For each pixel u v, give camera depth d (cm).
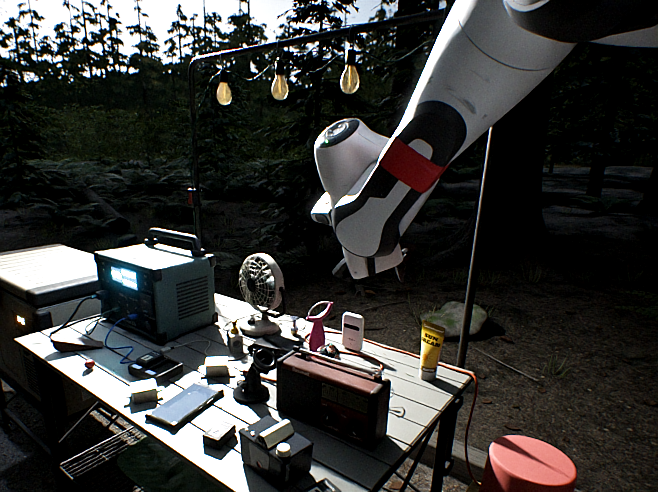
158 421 85.7
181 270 119.6
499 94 40.1
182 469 133.4
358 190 57.9
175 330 122.3
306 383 83.1
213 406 92.0
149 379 100.3
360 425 77.9
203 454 77.6
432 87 42.2
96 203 735.3
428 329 100.6
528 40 35.3
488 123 42.7
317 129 427.7
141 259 123.3
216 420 87.3
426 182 46.9
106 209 693.2
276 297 121.2
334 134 63.1
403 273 87.1
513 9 26.5
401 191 49.9
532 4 25.0
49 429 132.8
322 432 83.9
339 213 58.8
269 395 96.0
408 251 83.1
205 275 126.6
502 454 86.5
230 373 105.4
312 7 424.7
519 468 82.7
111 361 111.4
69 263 174.3
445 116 41.8
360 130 61.7
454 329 284.8
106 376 104.0
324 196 79.6
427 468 178.6
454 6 39.7
